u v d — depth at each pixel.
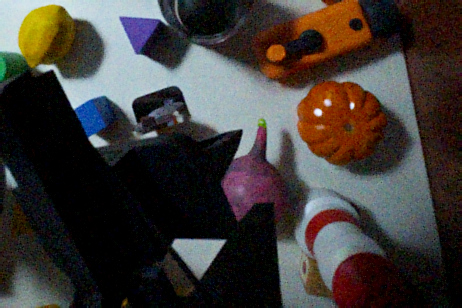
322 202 0.326
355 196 0.356
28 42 0.328
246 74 0.364
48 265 0.378
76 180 0.083
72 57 0.377
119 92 0.373
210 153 0.116
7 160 0.076
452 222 0.326
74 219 0.081
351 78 0.357
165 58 0.370
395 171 0.354
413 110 0.353
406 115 0.353
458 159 0.301
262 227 0.154
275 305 0.124
